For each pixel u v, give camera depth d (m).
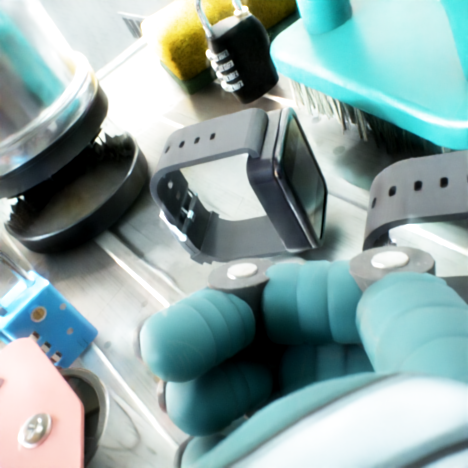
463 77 0.218
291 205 0.216
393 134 0.256
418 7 0.264
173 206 0.247
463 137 0.207
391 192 0.167
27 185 0.288
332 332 0.086
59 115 0.280
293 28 0.301
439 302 0.072
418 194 0.159
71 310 0.253
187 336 0.081
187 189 0.262
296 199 0.214
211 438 0.096
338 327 0.085
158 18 0.399
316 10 0.276
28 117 0.273
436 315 0.068
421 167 0.166
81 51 0.919
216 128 0.226
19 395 0.172
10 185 0.287
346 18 0.282
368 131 0.283
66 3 0.812
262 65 0.338
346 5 0.279
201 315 0.084
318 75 0.266
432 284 0.077
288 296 0.086
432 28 0.248
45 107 0.277
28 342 0.187
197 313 0.084
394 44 0.252
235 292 0.087
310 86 0.280
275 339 0.089
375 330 0.074
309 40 0.286
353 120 0.290
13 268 0.236
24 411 0.167
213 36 0.323
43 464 0.150
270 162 0.207
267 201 0.216
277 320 0.087
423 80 0.226
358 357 0.093
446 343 0.062
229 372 0.092
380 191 0.170
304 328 0.086
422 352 0.063
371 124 0.268
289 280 0.087
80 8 0.781
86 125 0.294
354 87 0.246
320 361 0.094
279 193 0.212
